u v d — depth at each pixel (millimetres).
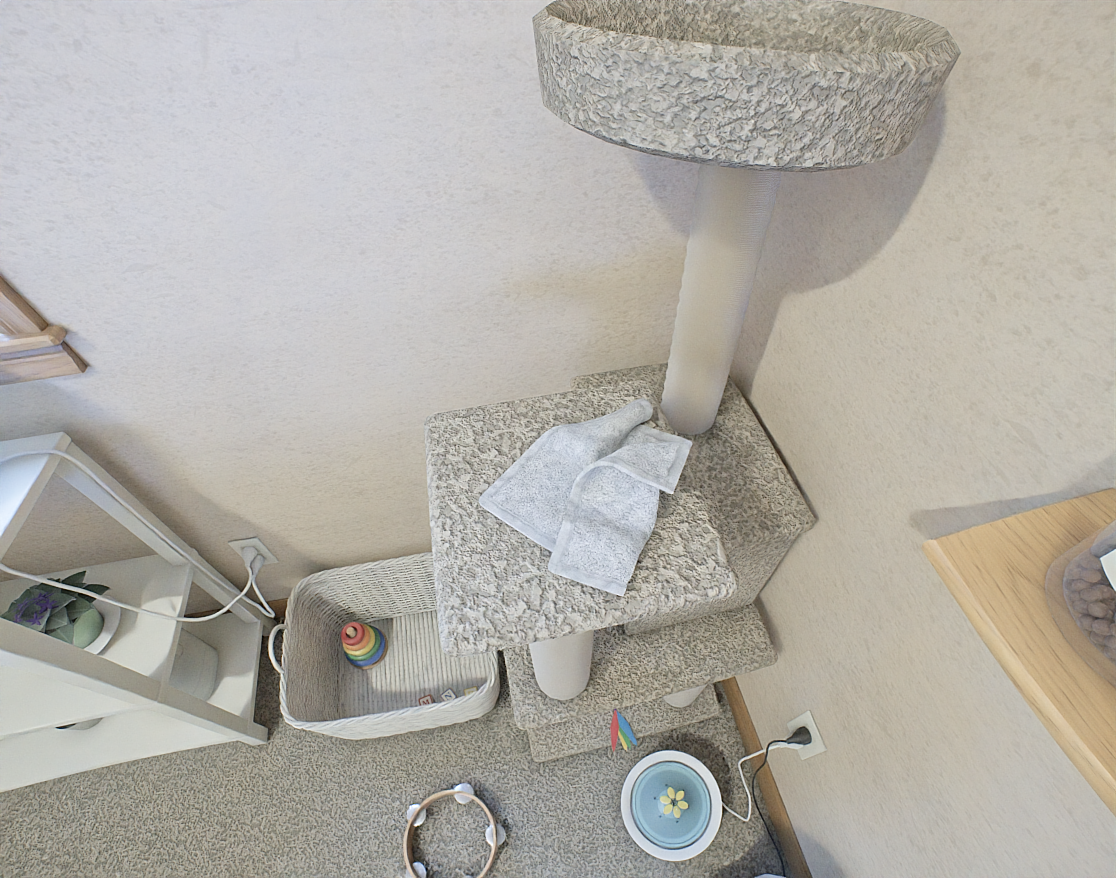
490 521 455
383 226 649
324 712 1121
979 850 512
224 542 1064
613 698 807
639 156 653
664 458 454
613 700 805
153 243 586
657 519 455
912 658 579
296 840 1007
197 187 554
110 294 618
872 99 293
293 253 645
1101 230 326
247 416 827
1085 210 332
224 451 871
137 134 501
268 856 987
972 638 487
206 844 999
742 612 898
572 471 485
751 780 1083
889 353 551
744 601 884
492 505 461
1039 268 369
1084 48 319
